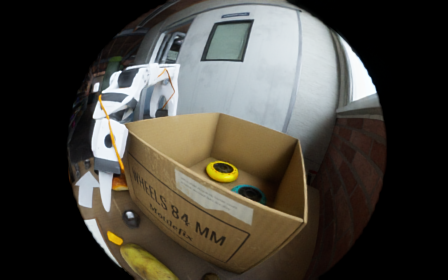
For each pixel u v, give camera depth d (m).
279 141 0.346
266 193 0.331
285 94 0.735
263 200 0.268
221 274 0.119
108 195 0.086
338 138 0.506
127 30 1.007
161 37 1.417
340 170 0.361
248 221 0.085
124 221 0.144
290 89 0.709
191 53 1.037
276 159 0.361
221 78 0.941
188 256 0.140
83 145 1.235
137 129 0.182
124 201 0.188
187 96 1.157
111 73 2.480
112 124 0.086
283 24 0.537
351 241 0.071
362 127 0.227
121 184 0.200
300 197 0.104
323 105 0.658
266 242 0.083
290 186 0.181
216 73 0.952
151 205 0.152
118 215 0.150
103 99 0.091
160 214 0.146
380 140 0.095
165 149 0.261
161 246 0.140
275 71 0.725
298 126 0.790
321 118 0.687
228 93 0.940
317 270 0.101
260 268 0.133
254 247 0.090
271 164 0.371
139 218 0.172
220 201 0.091
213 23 0.825
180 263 0.122
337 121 0.590
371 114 0.147
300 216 0.078
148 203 0.156
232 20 0.725
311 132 0.747
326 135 0.689
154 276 0.054
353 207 0.157
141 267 0.058
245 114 0.909
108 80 2.528
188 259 0.134
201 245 0.125
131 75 0.108
